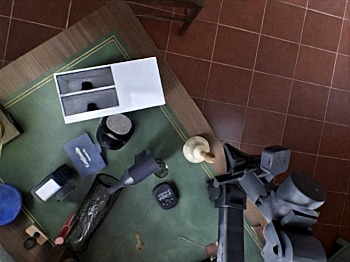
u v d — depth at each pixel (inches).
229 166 20.80
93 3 54.03
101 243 26.87
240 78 60.64
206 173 28.48
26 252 25.64
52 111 25.35
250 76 61.05
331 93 65.08
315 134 64.91
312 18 63.04
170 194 27.28
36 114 25.11
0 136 15.72
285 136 63.49
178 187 28.01
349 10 64.72
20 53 52.13
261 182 17.68
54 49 25.10
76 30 25.35
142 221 27.51
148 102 22.66
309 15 62.86
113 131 22.53
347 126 66.45
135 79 22.35
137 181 21.22
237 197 23.58
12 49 51.84
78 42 25.45
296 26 62.42
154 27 56.53
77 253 26.37
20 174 25.14
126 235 27.29
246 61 60.66
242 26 60.05
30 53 24.74
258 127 62.11
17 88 24.70
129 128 23.47
